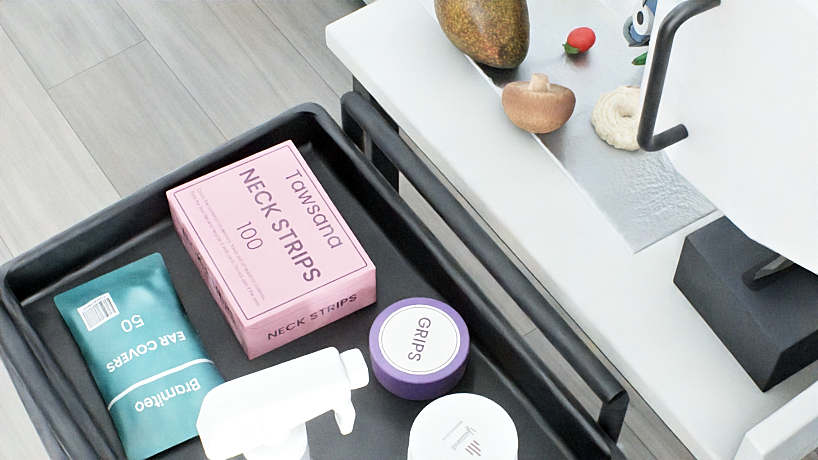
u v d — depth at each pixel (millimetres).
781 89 774
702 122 855
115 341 980
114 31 2236
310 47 2219
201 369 975
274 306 969
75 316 1002
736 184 862
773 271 976
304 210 1011
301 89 2172
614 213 1075
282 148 1041
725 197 880
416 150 2111
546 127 1083
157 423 957
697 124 861
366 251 1047
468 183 1090
